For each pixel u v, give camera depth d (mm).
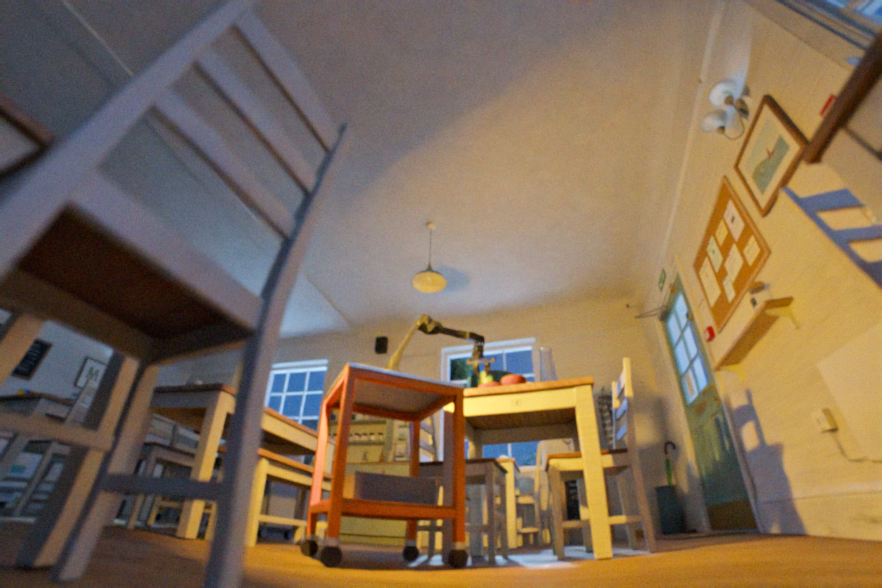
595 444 1520
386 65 2486
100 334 625
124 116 389
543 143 3004
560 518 1514
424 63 2475
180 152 2980
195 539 1555
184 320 660
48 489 3553
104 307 629
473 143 3030
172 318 656
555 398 1680
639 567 921
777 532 1773
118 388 746
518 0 2102
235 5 545
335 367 5471
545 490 3896
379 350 5304
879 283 677
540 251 4122
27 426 499
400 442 4344
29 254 498
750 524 2083
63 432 538
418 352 5251
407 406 1785
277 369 5867
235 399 511
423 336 5367
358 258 4264
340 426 1278
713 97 1690
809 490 1529
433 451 2124
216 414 1780
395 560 1532
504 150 3077
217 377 5971
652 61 2357
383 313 5223
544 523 3627
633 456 1600
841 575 604
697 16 1909
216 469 2492
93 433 577
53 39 2198
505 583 811
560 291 4738
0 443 3136
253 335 566
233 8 541
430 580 873
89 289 579
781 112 1413
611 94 2600
